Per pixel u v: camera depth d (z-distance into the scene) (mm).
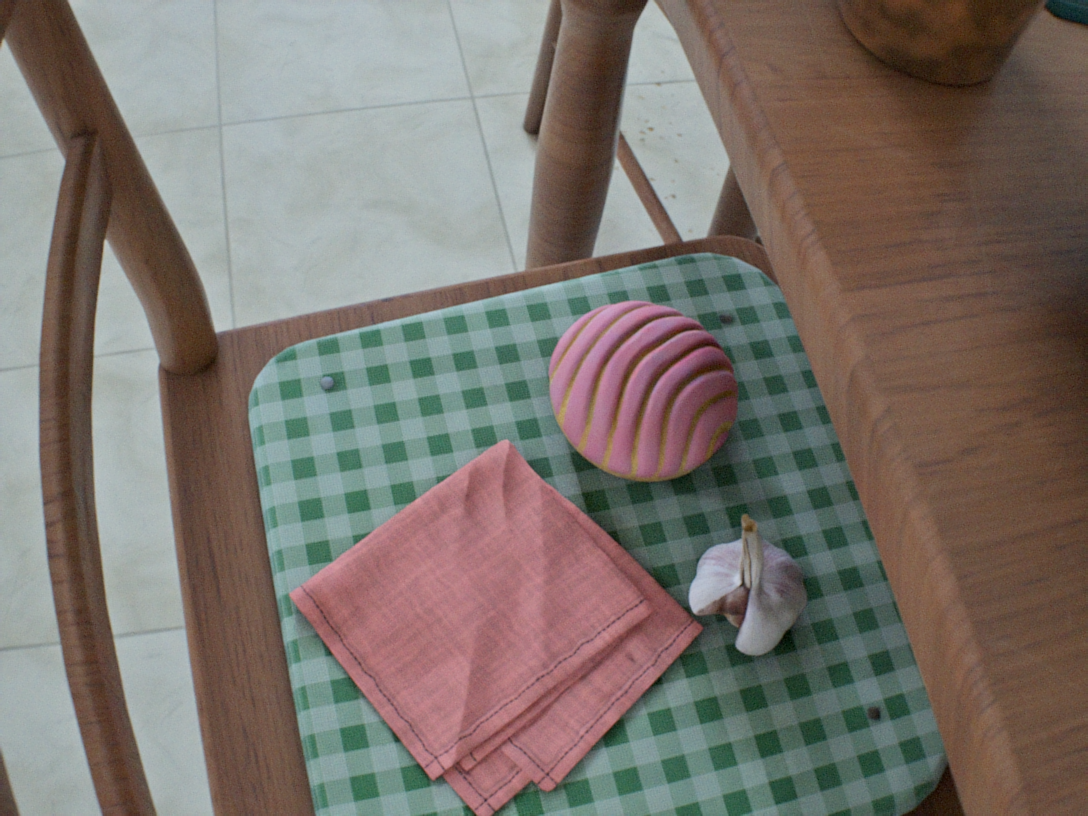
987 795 260
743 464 624
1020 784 255
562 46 757
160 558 1050
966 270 336
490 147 1354
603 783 527
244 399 638
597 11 706
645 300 675
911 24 359
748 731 547
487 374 638
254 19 1438
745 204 906
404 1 1479
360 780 517
